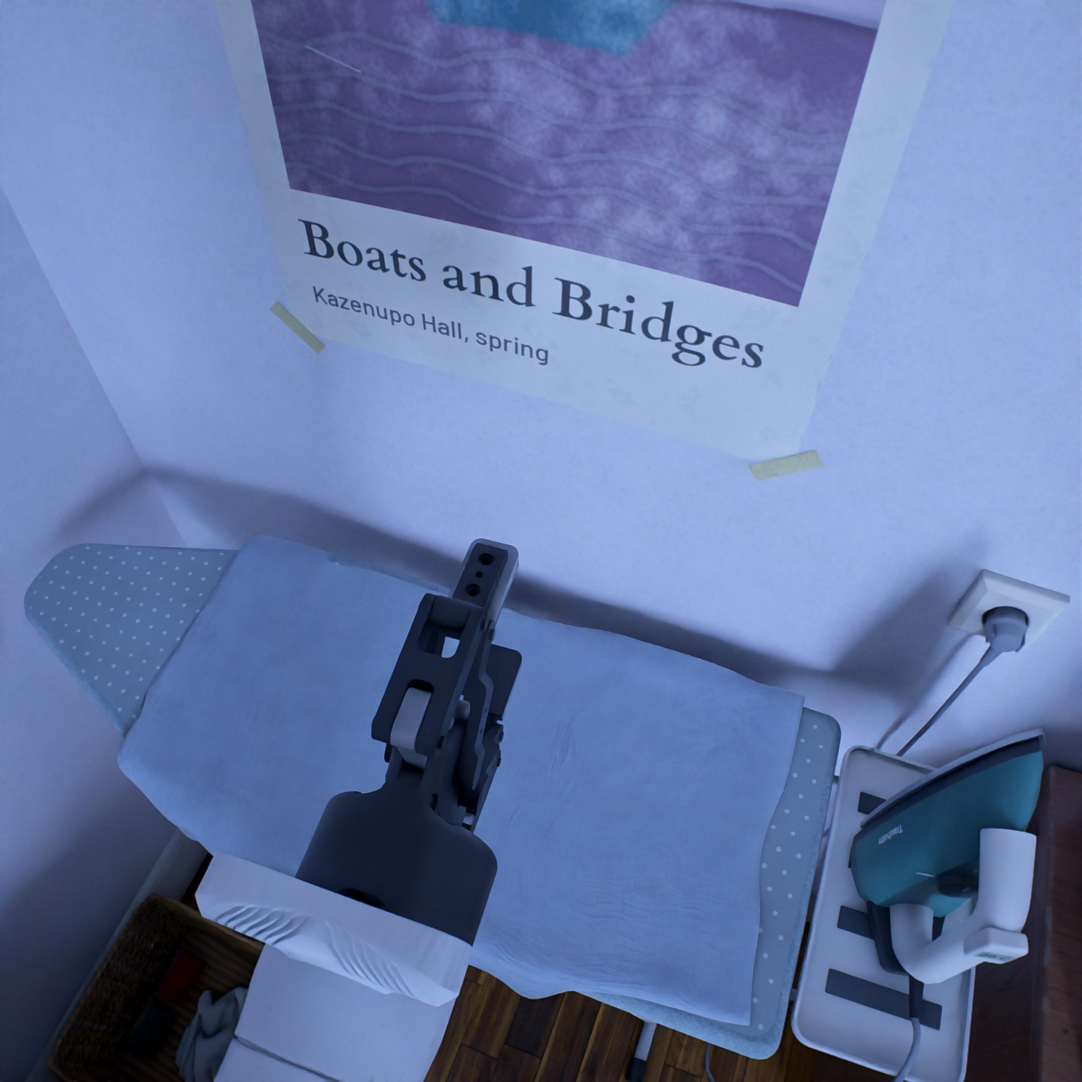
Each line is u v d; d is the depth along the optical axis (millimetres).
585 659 869
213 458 1029
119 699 828
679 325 611
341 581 926
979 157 437
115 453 1060
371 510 977
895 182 468
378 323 729
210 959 1438
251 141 621
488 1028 1387
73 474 996
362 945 226
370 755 798
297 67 555
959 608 714
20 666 990
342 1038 243
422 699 281
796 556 758
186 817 750
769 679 933
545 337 670
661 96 482
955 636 756
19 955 1110
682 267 572
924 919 675
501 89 516
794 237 521
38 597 905
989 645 747
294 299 746
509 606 1026
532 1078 1337
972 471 606
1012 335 511
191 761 785
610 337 645
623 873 730
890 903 694
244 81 579
